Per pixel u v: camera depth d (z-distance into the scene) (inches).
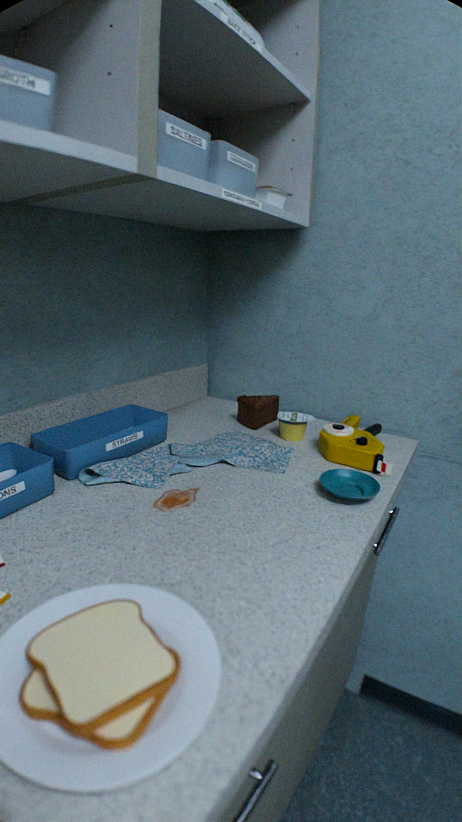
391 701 45.91
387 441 35.39
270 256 39.81
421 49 27.65
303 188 34.62
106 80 17.74
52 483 24.66
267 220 32.42
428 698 43.14
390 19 27.90
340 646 32.66
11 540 20.30
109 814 9.09
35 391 29.43
